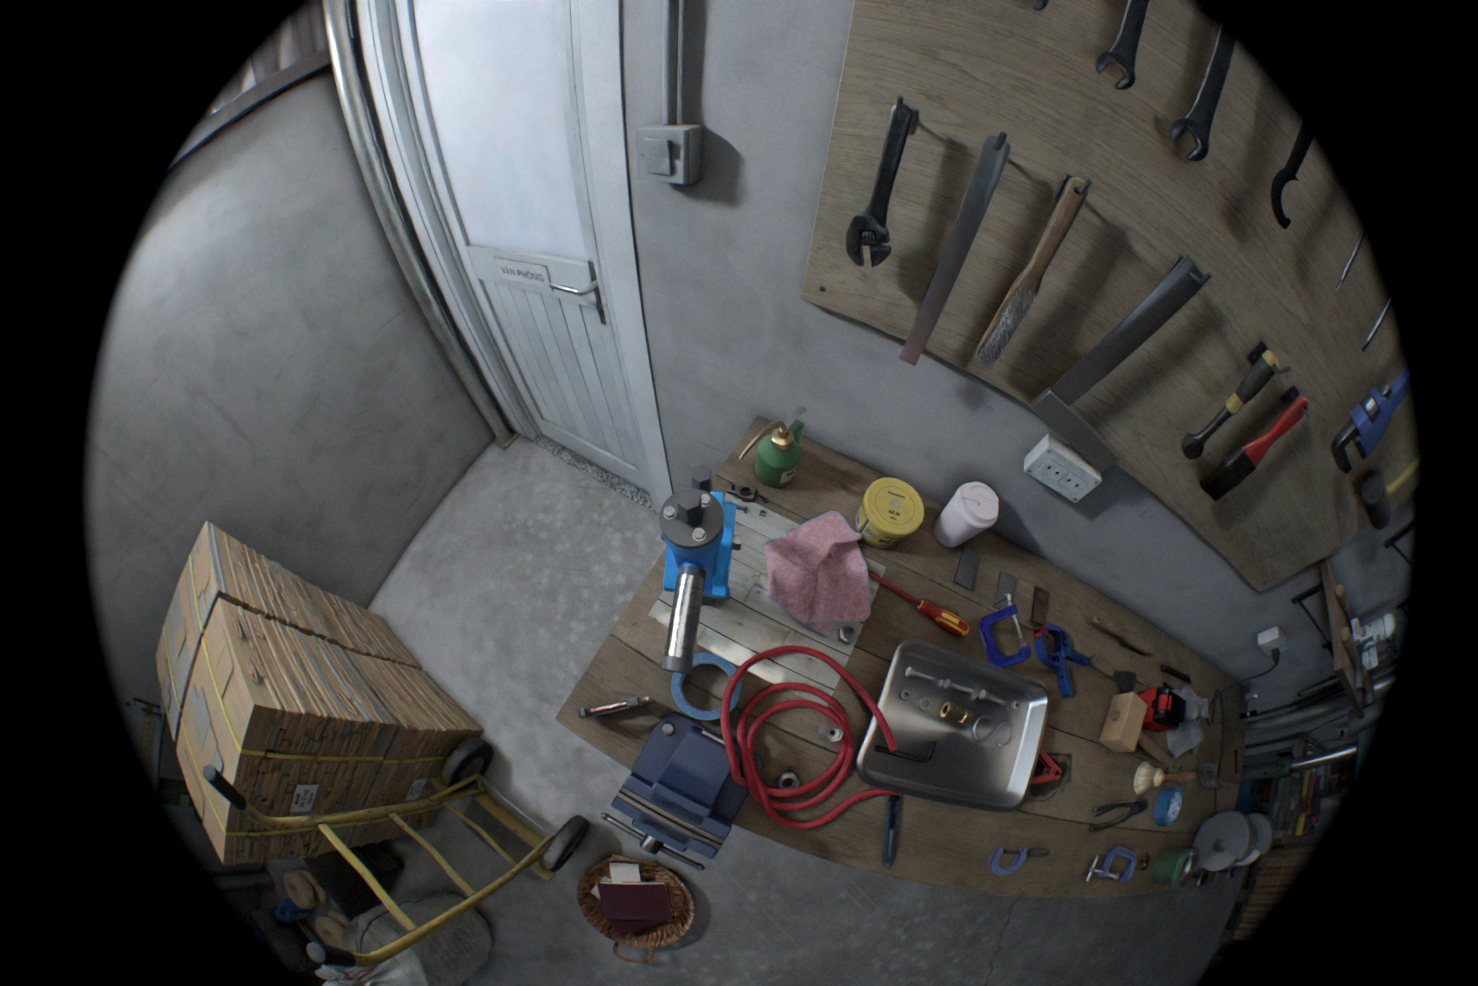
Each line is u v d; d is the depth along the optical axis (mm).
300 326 607
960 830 445
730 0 205
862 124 295
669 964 712
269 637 428
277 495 705
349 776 481
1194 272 185
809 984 678
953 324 451
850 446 776
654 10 227
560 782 1069
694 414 948
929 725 544
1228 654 503
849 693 571
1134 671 578
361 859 544
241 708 232
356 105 312
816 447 804
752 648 600
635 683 556
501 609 1366
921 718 550
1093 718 532
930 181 318
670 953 743
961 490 629
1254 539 309
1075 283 312
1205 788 369
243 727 216
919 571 684
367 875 264
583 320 957
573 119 407
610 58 300
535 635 1335
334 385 828
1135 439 394
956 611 648
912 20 166
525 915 736
